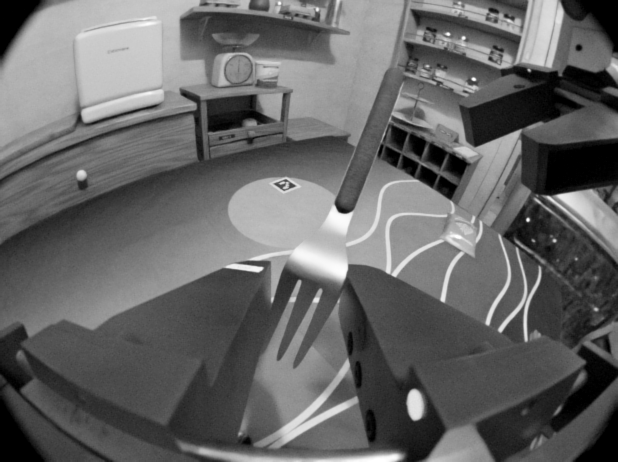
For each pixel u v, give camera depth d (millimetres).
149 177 591
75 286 293
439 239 554
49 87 420
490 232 624
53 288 271
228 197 562
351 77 1494
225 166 681
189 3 615
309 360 301
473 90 874
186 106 590
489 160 1062
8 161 269
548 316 382
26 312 210
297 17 787
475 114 99
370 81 1430
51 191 408
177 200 527
